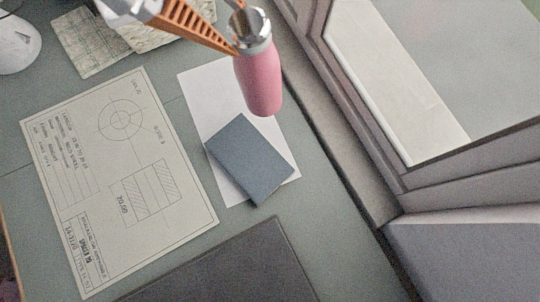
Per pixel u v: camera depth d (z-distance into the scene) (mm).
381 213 574
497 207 340
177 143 626
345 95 599
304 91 644
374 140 573
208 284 474
